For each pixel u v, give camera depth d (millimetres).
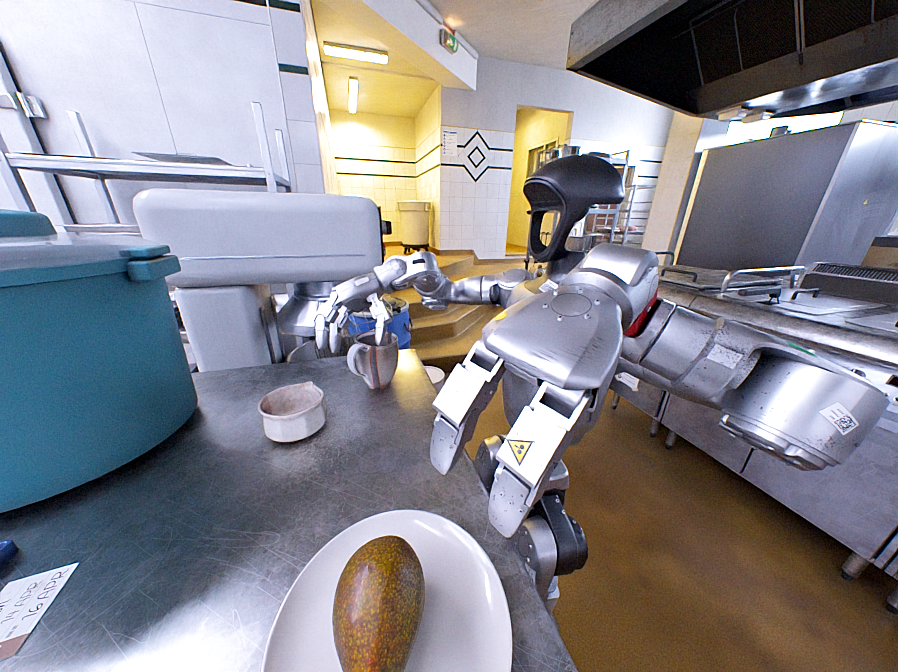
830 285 1514
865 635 984
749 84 1857
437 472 430
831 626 1003
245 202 767
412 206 4537
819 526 1141
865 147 1802
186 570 310
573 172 402
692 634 976
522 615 278
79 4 1508
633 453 1713
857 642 967
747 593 1084
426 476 423
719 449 1437
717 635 975
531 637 264
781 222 2068
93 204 1772
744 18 1687
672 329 236
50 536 341
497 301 694
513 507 175
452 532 333
